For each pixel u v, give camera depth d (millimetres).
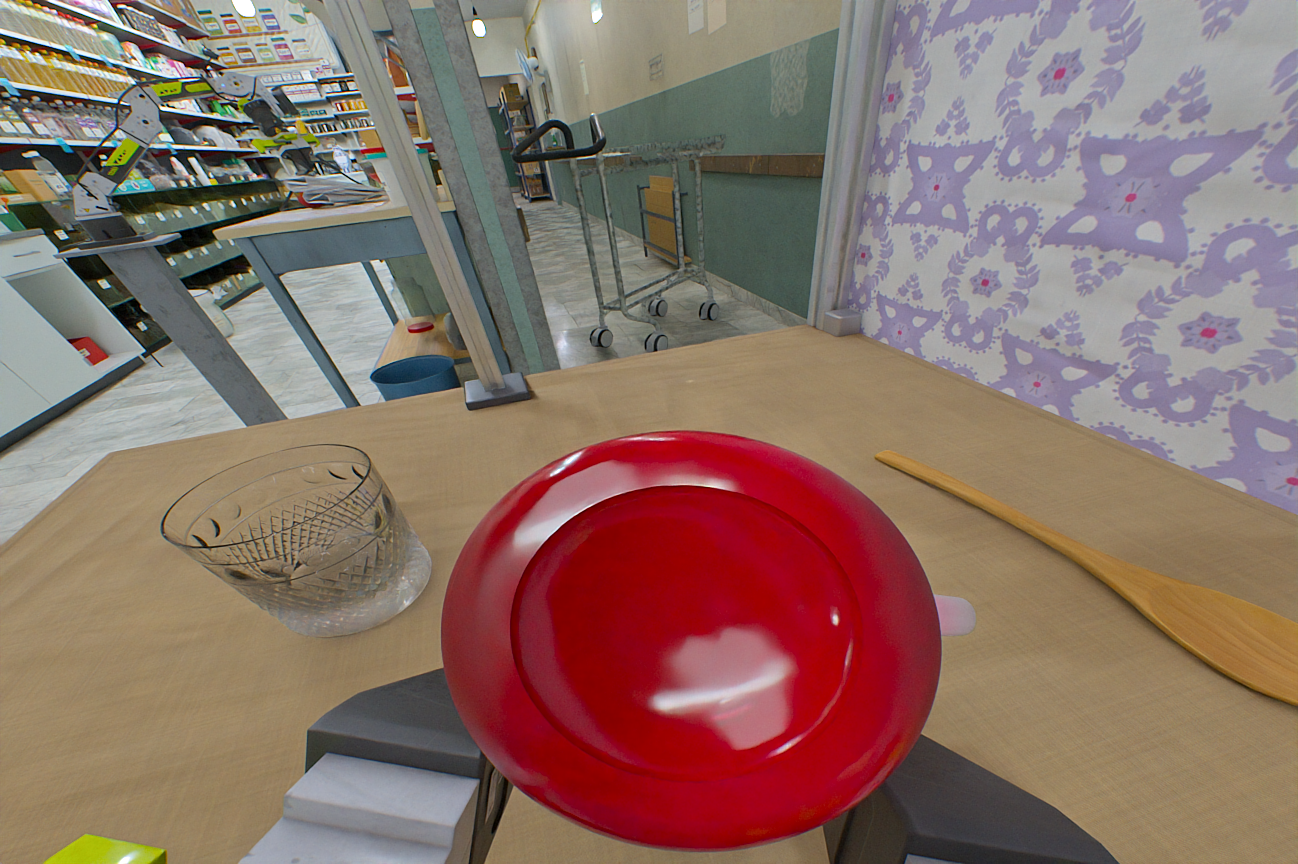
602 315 2221
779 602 67
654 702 64
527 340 1354
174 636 278
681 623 68
